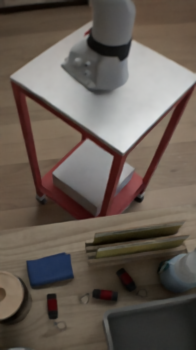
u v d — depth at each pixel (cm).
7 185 174.4
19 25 227.2
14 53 214.2
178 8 236.7
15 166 179.0
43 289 64.7
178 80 88.6
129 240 65.1
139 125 82.2
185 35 224.2
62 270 64.6
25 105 100.0
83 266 66.5
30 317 62.6
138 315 62.4
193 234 69.3
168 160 180.7
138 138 81.1
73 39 95.2
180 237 57.8
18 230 69.6
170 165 179.4
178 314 62.6
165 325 61.8
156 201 170.8
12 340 61.0
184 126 189.9
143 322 62.0
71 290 64.6
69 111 83.9
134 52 93.0
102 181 138.6
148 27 226.9
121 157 81.0
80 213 143.9
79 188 137.3
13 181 175.3
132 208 169.3
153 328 61.5
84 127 82.5
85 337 61.2
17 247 68.1
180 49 217.5
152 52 93.2
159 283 65.2
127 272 66.1
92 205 135.5
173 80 88.6
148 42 219.7
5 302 53.3
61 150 183.2
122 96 86.0
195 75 89.7
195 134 187.7
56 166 153.3
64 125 189.9
